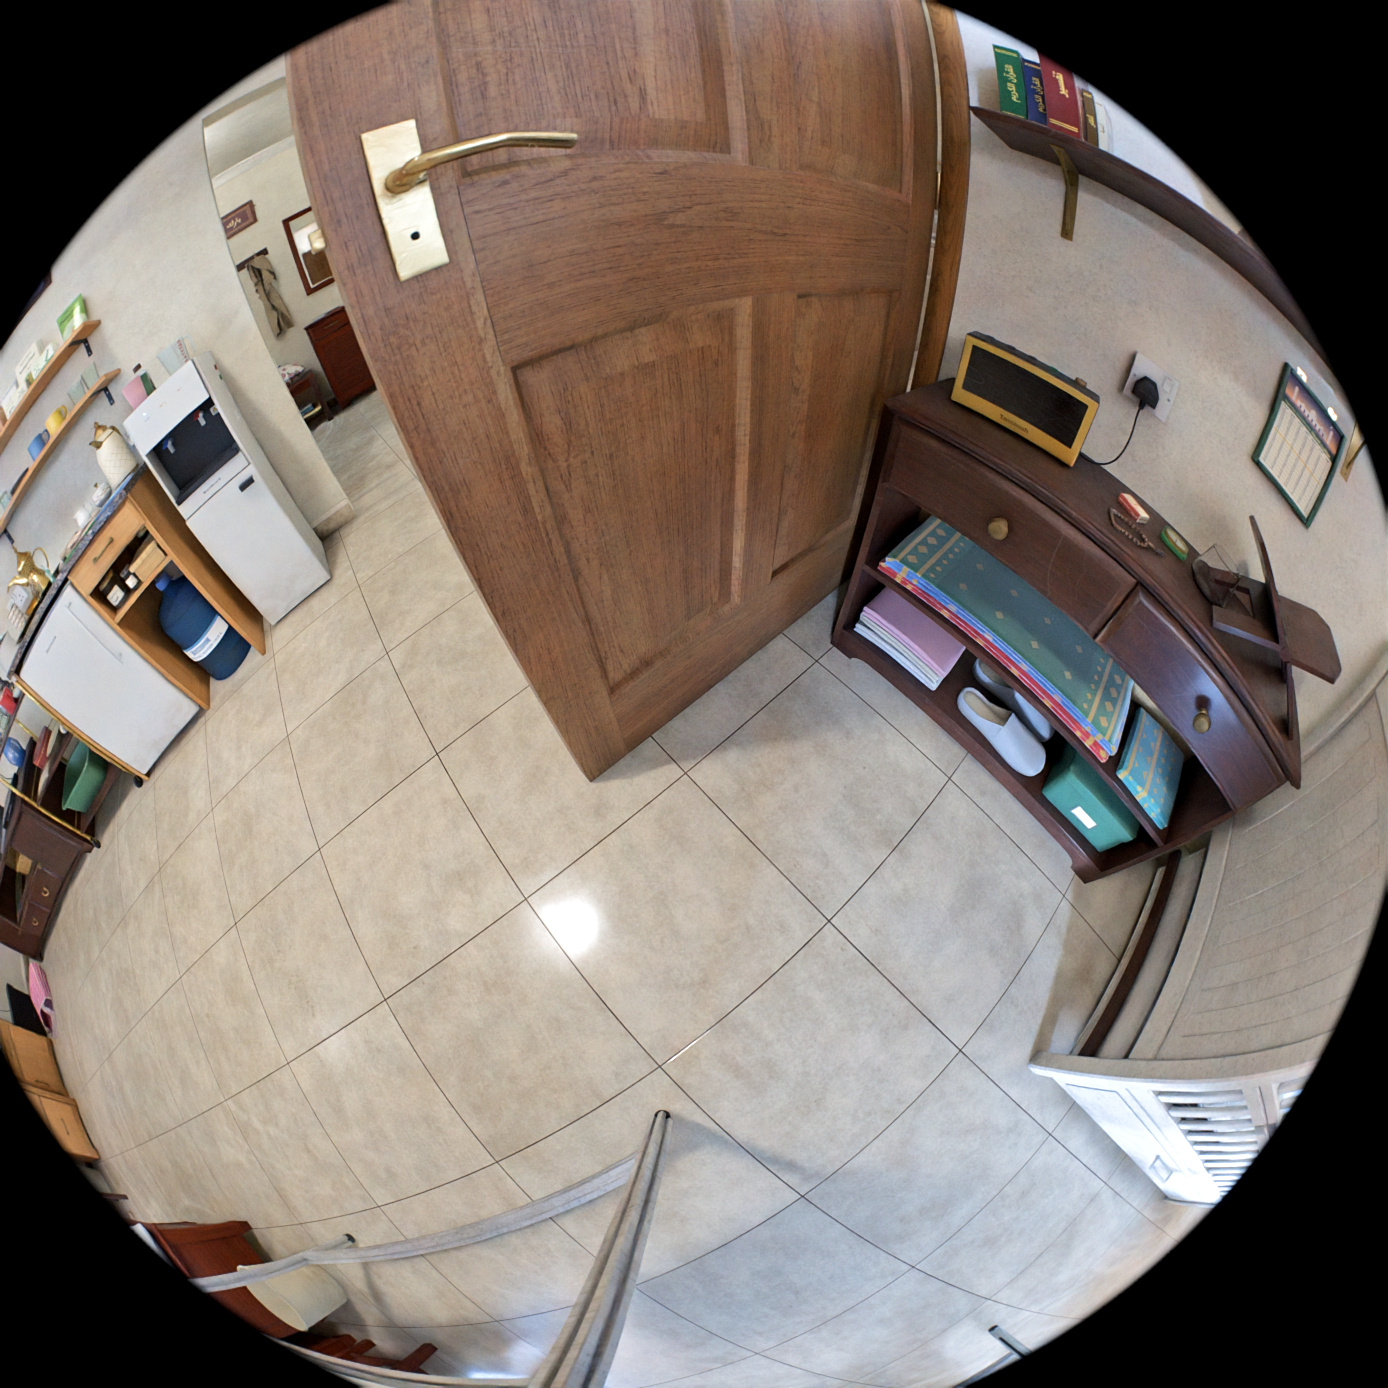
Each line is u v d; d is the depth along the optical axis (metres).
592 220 0.255
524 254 0.252
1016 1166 0.421
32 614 0.415
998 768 0.859
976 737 0.889
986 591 0.749
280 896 0.883
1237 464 0.235
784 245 0.368
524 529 0.470
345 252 0.164
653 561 0.657
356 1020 0.733
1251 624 0.253
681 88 0.150
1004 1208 0.355
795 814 0.929
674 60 0.113
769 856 0.891
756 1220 0.487
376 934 0.842
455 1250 0.420
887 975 0.739
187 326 0.593
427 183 0.153
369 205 0.144
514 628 0.559
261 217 1.061
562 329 0.330
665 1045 0.717
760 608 0.982
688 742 1.033
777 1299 0.338
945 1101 0.571
